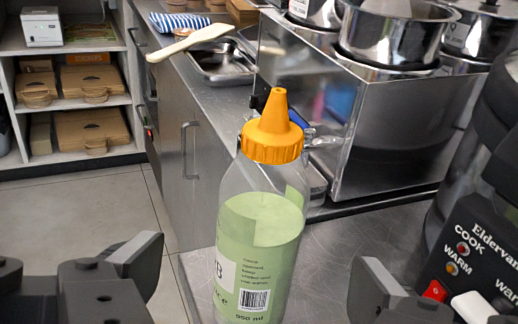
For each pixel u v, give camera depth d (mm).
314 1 604
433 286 401
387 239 546
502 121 352
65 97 1801
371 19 487
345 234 546
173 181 1367
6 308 89
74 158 1917
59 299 83
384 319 77
